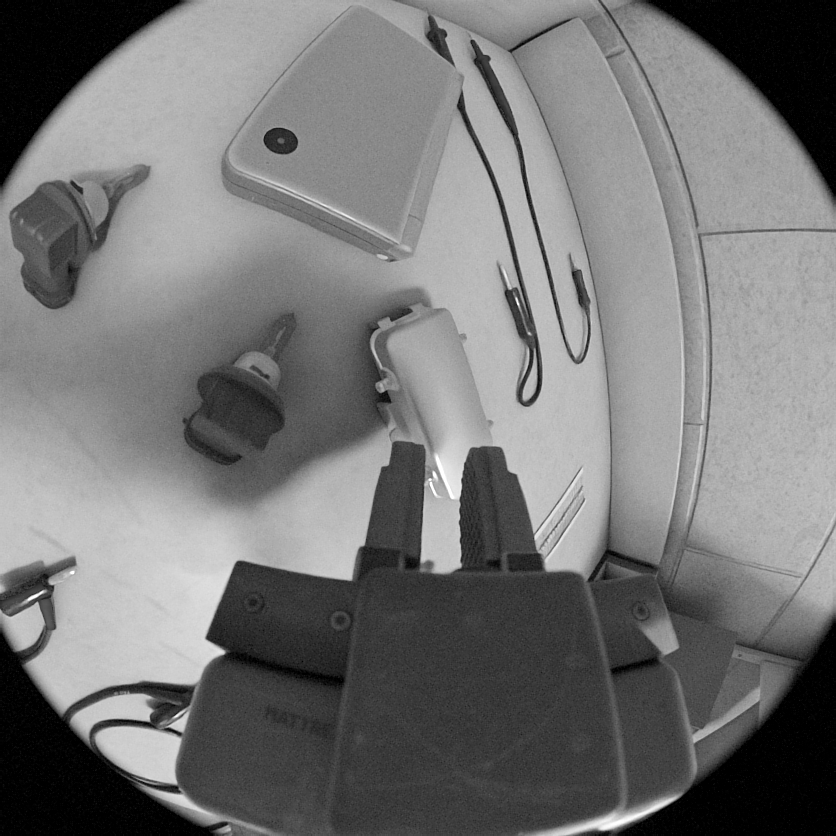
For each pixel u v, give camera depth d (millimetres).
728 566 271
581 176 238
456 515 190
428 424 140
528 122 212
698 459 282
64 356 67
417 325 129
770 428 199
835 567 129
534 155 218
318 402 132
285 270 117
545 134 230
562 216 247
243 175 83
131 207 74
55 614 59
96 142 55
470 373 153
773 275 152
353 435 144
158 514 93
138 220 77
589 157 221
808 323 137
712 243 189
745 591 250
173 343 94
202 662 100
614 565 417
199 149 84
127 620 81
